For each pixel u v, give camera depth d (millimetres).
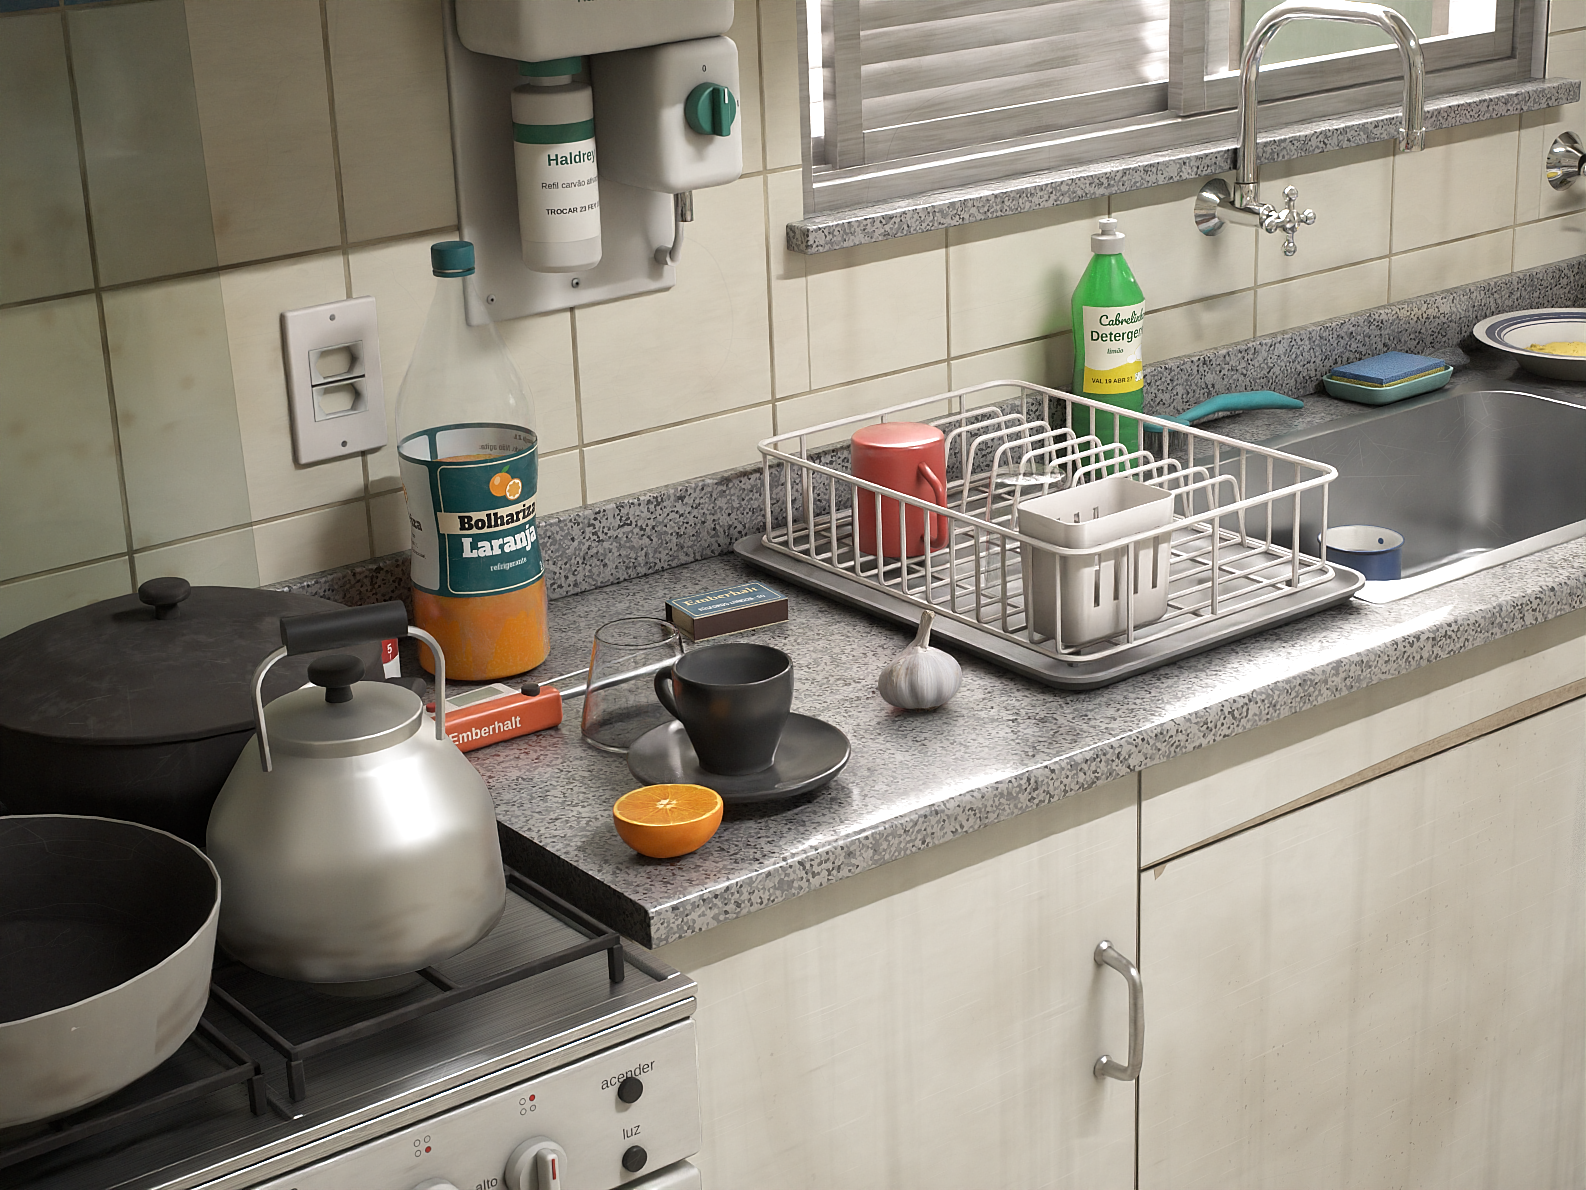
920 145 2449
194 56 1947
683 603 2164
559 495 2236
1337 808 2136
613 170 2140
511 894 1762
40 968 1606
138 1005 1432
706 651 1879
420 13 2049
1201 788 2030
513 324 2168
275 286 2031
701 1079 1792
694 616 2134
